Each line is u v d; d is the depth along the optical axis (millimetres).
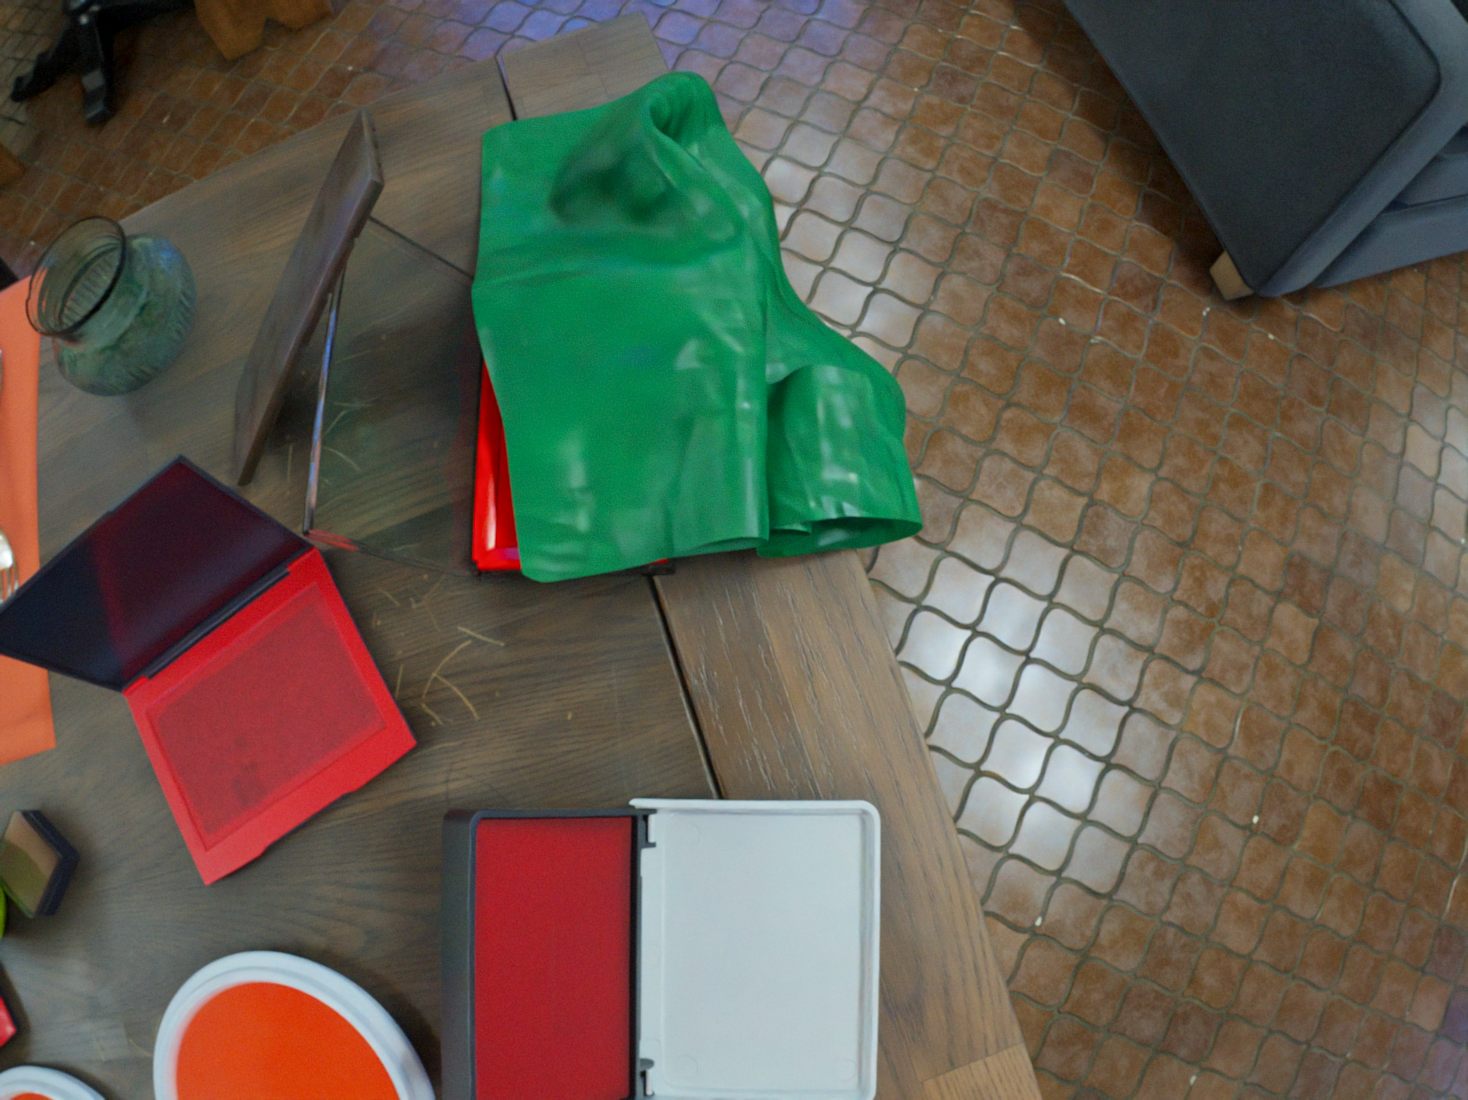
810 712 354
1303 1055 968
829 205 1280
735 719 354
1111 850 1053
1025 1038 1004
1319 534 1133
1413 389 1178
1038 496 1164
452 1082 254
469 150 425
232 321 409
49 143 1439
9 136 1461
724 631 362
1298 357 1197
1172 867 1043
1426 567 1112
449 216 415
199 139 1394
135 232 429
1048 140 1299
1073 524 1153
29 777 359
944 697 1110
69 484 394
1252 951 1009
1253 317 1216
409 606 370
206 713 356
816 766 349
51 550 386
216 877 338
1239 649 1103
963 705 1106
